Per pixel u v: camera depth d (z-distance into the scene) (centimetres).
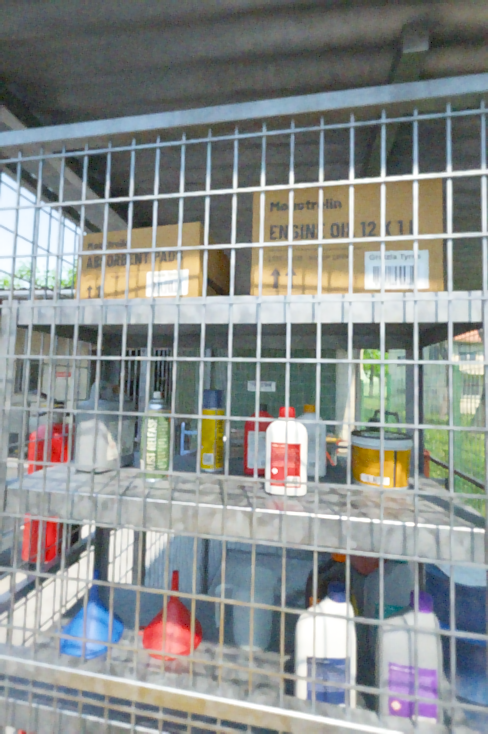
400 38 54.7
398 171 90.9
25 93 75.6
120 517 61.8
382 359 52.7
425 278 61.4
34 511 64.9
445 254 139.1
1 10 58.5
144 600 93.6
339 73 64.3
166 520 60.2
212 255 74.6
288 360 54.8
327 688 59.1
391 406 413.6
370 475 71.1
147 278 69.7
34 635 60.0
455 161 86.8
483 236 51.3
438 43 58.1
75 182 98.1
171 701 53.8
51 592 246.2
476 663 121.5
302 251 65.0
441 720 57.4
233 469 85.1
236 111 58.2
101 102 75.0
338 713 50.7
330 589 62.2
